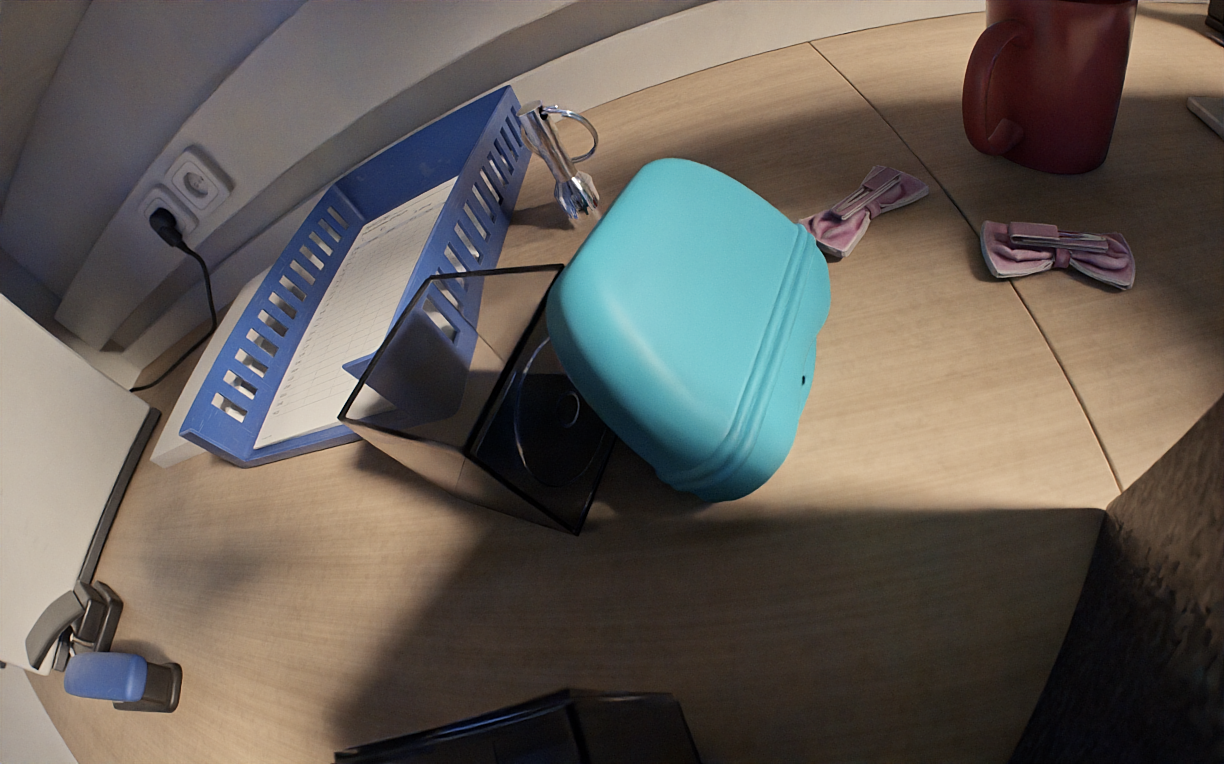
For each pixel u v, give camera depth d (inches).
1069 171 7.51
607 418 6.02
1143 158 6.96
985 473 5.67
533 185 15.39
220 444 11.75
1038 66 6.31
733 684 5.54
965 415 6.22
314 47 13.70
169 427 16.81
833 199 9.72
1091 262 6.20
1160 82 7.81
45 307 23.32
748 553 6.45
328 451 11.62
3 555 11.06
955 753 4.05
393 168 18.57
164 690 8.61
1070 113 6.54
